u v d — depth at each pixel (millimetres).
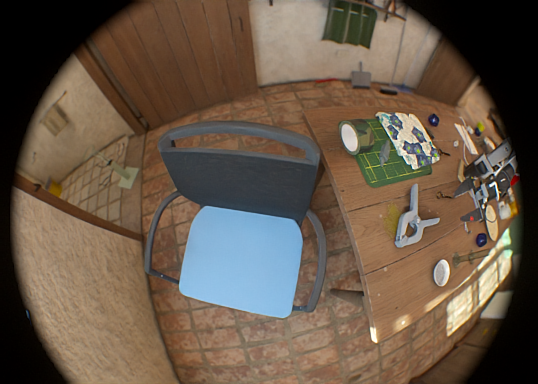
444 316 1044
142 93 1167
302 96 1630
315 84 1681
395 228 525
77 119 1050
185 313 1199
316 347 1107
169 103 1417
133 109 1340
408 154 567
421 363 947
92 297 647
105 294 761
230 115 1594
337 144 605
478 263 456
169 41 814
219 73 1302
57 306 378
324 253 581
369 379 986
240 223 845
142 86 1100
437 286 464
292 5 775
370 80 1565
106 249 886
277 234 828
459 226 509
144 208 1411
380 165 565
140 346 865
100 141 1526
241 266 806
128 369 644
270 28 1015
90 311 591
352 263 1239
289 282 781
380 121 620
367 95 1641
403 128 583
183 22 696
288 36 1118
